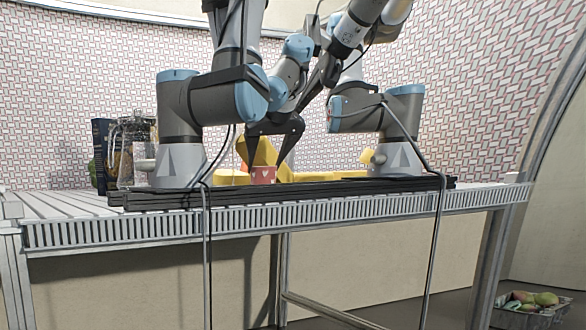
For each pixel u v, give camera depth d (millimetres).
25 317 719
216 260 2090
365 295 2582
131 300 1958
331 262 2402
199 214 764
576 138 2787
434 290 2835
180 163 790
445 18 1341
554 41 1154
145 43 1651
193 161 795
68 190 1646
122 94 1664
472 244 2867
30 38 1492
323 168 1869
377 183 974
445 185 968
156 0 1672
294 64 830
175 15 1643
